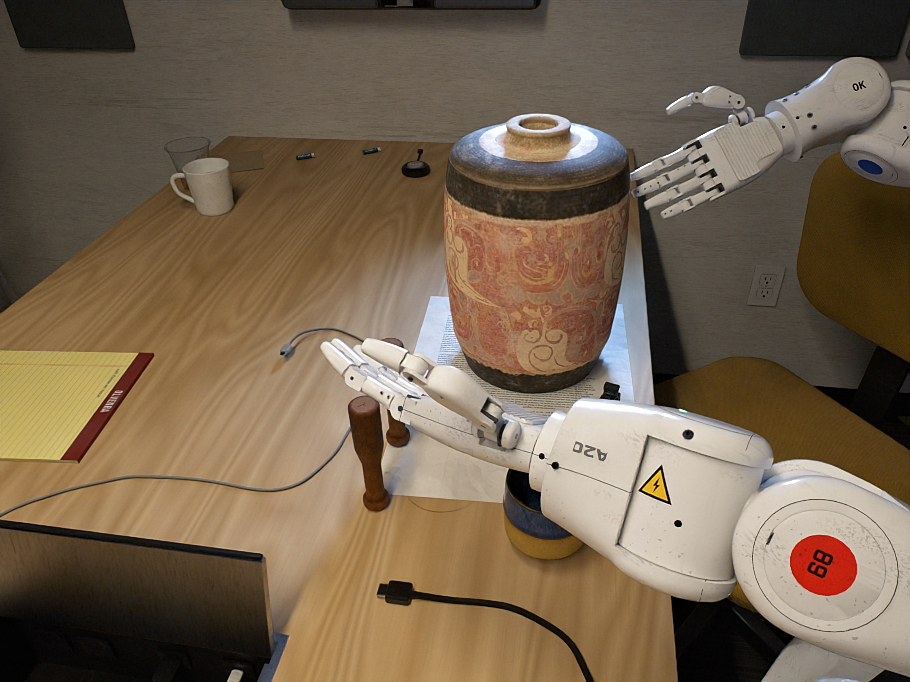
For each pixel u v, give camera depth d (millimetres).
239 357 1007
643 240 1770
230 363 996
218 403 924
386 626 652
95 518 769
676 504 392
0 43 1771
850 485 357
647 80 1556
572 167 759
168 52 1709
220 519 763
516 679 607
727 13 1456
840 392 1916
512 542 700
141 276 1211
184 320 1092
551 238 770
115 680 760
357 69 1653
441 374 409
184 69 1726
